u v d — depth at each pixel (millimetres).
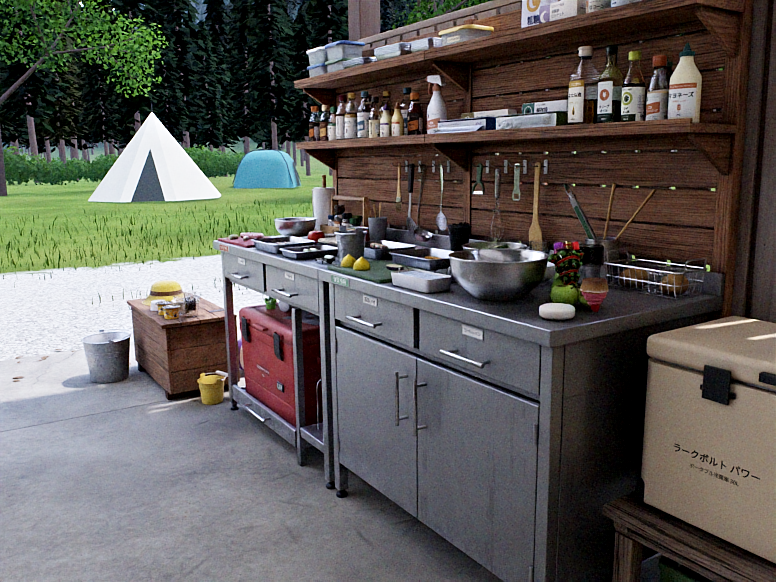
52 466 2809
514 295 1776
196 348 3581
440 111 2630
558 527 1636
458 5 21064
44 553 2172
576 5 1941
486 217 2635
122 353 3894
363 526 2328
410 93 2784
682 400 1504
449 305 1788
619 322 1618
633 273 1925
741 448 1398
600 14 1842
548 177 2345
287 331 2841
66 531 2305
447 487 1938
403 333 2041
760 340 1501
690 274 1904
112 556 2156
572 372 1580
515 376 1649
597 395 1641
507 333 1612
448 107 2753
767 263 1790
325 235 3181
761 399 1351
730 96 1769
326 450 2572
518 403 1651
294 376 2743
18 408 3486
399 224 3140
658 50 1937
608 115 1927
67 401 3586
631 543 1609
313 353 2843
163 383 3636
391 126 2873
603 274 2036
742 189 1825
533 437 1609
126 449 2975
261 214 15391
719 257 1847
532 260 1726
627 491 1767
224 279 3313
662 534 1508
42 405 3528
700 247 1897
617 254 2040
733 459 1415
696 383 1470
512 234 2525
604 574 1767
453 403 1871
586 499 1678
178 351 3530
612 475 1721
